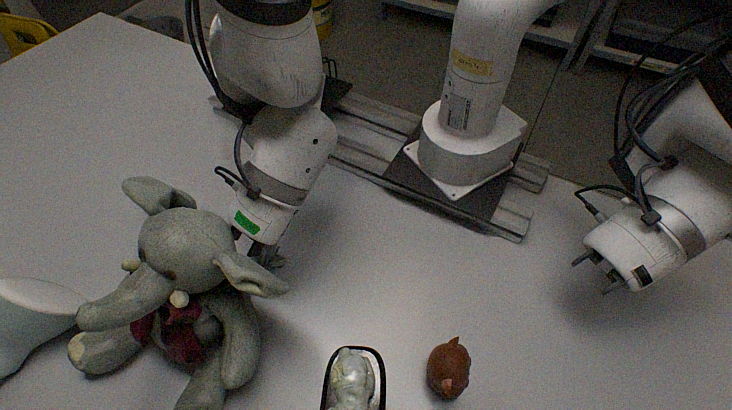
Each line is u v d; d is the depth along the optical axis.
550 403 0.435
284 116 0.385
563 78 1.947
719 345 0.470
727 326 0.484
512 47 0.399
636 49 1.783
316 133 0.387
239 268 0.342
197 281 0.364
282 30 0.296
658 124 0.357
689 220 0.351
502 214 0.542
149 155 0.676
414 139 0.625
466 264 0.540
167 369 0.462
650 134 0.369
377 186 0.627
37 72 0.829
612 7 1.667
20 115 0.745
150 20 1.751
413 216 0.590
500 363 0.461
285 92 0.330
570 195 0.610
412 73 1.990
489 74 0.423
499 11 0.366
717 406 0.431
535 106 1.821
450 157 0.514
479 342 0.476
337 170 0.649
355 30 2.246
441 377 0.388
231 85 0.380
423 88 1.914
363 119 0.700
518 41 0.398
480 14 0.373
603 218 0.409
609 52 1.807
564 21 1.973
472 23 0.384
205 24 2.108
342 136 0.640
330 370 0.429
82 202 0.616
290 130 0.379
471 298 0.510
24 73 0.827
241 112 0.400
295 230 0.578
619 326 0.485
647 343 0.473
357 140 0.691
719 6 1.738
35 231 0.584
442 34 2.208
